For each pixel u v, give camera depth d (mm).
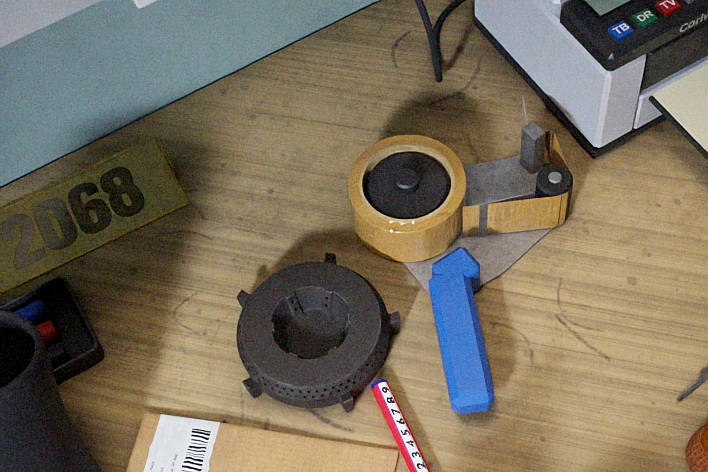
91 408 921
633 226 972
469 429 884
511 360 913
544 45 988
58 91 1008
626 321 924
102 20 975
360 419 897
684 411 878
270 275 976
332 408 904
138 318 963
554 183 936
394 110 1062
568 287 945
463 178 952
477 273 921
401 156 976
